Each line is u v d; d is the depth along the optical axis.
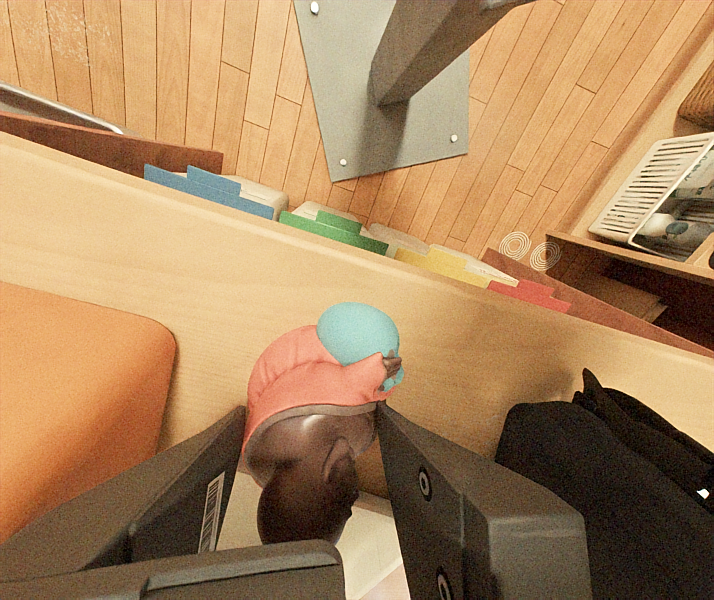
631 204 0.839
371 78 0.791
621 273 1.078
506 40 0.793
